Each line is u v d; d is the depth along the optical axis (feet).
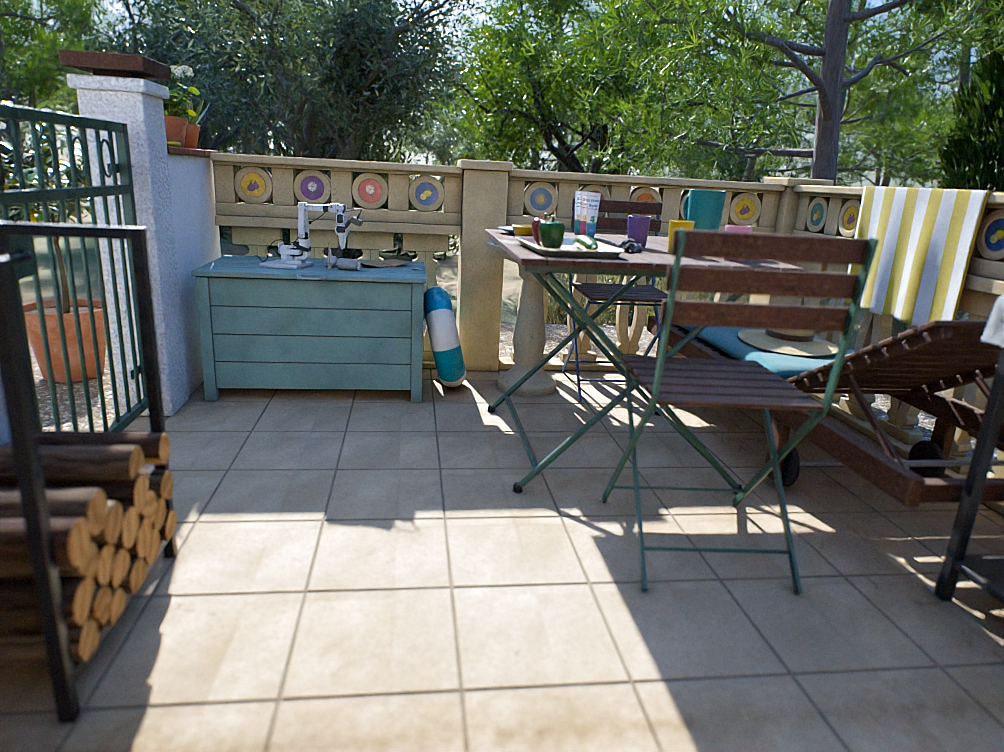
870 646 4.856
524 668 4.456
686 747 3.901
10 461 4.399
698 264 6.136
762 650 4.754
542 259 5.933
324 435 8.113
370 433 8.250
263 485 6.779
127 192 7.371
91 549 3.952
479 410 9.251
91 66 7.144
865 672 4.590
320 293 8.852
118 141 7.270
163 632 4.612
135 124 7.451
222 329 8.829
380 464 7.401
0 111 5.077
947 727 4.151
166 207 8.151
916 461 5.880
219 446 7.645
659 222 10.523
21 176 5.410
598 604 5.185
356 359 9.171
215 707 4.006
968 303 7.594
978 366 6.630
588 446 8.211
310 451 7.641
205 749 3.717
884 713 4.237
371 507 6.458
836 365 5.051
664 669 4.516
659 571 5.653
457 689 4.248
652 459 7.928
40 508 3.463
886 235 8.635
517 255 6.118
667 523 6.455
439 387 10.142
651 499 6.924
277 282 8.742
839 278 4.817
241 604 4.948
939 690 4.459
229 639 4.580
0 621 3.696
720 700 4.272
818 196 10.628
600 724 4.032
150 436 5.000
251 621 4.771
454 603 5.097
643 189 10.746
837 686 4.447
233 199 10.025
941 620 5.199
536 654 4.592
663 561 5.805
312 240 10.357
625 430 8.800
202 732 3.826
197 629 4.660
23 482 3.401
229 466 7.171
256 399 9.215
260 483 6.818
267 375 9.081
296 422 8.473
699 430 8.945
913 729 4.122
